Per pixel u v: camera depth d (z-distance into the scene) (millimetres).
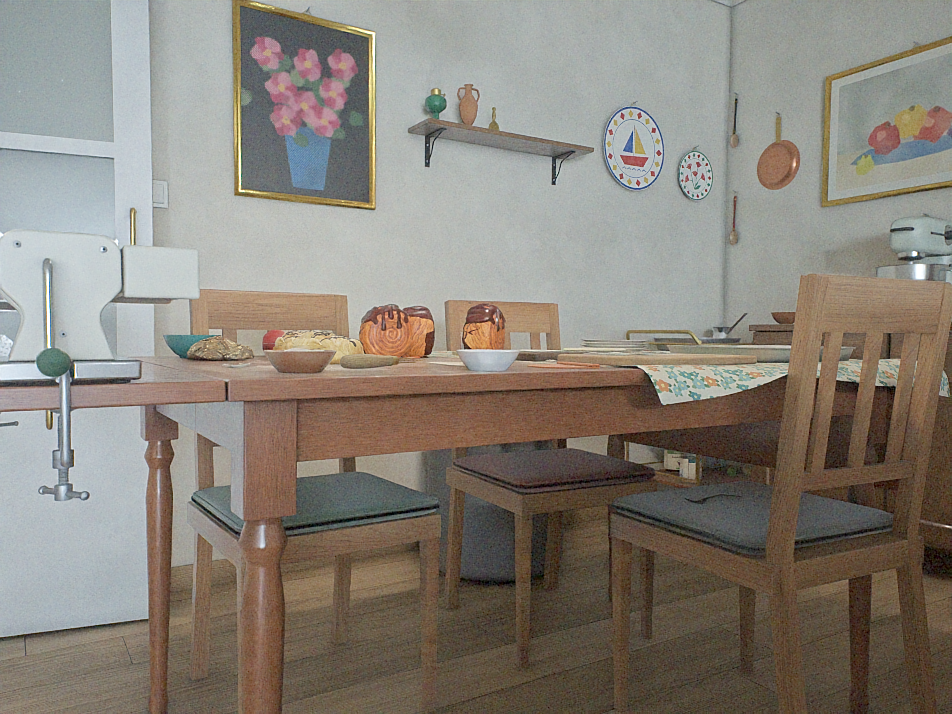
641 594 1973
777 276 3363
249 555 891
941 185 2767
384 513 1489
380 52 2622
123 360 761
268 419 881
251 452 871
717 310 3592
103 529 2026
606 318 3219
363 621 2069
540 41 2987
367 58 2590
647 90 3303
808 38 3232
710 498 1555
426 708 1577
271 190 2427
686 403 1288
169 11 2258
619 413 1206
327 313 1883
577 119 3100
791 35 3301
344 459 1867
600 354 1355
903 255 2564
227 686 1693
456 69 2786
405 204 2691
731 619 2110
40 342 722
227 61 2350
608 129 3169
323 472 2556
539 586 2363
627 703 1599
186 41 2285
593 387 1175
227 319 1742
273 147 2426
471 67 2821
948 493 2354
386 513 1492
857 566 1343
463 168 2815
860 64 3039
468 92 2695
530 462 1971
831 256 3145
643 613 1968
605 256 3205
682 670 1787
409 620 2077
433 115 2651
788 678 1235
